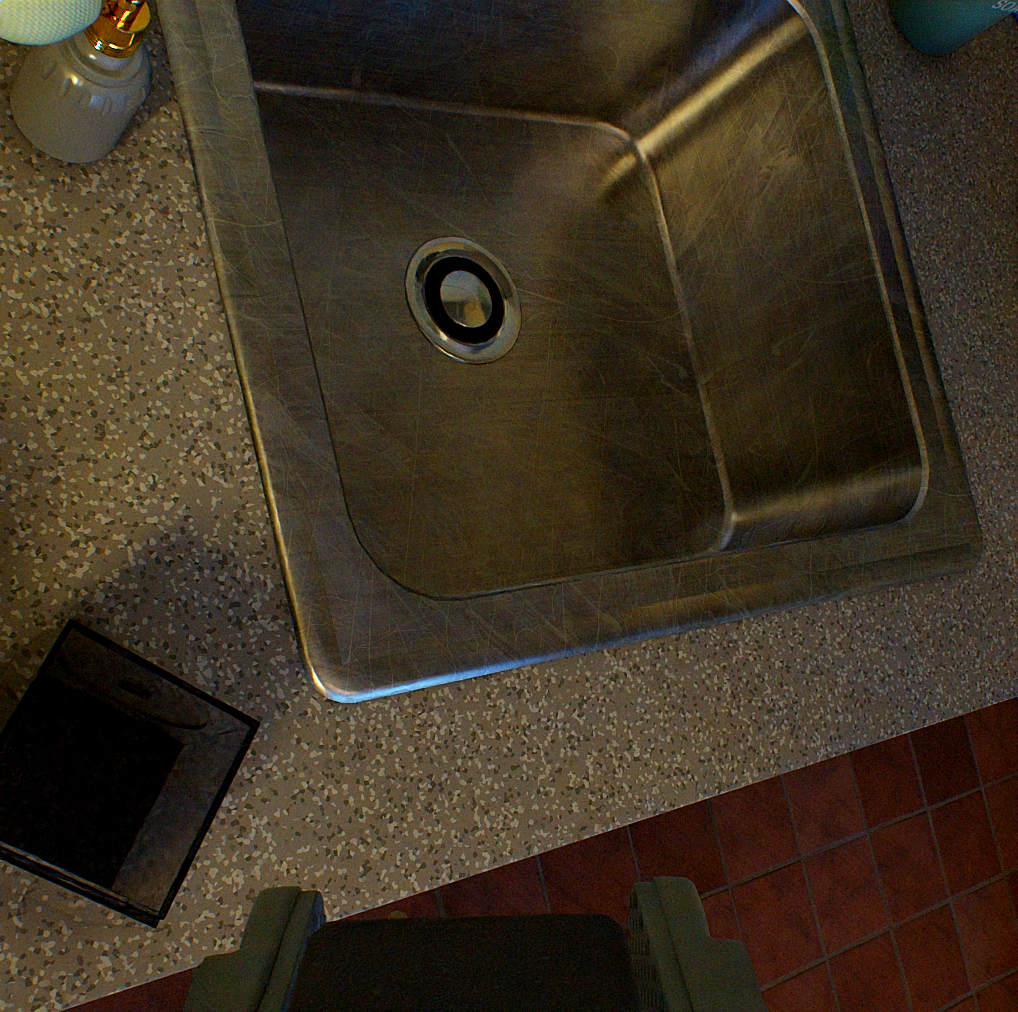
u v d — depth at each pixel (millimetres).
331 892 553
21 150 535
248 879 533
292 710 558
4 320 518
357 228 828
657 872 1800
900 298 865
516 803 616
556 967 118
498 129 914
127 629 523
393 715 586
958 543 851
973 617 849
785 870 1941
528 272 905
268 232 593
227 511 558
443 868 586
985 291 930
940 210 917
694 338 984
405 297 840
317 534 579
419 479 819
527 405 882
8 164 531
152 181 567
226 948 522
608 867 1753
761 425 948
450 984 115
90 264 543
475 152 898
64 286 535
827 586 767
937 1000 2082
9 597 499
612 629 665
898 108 911
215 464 559
